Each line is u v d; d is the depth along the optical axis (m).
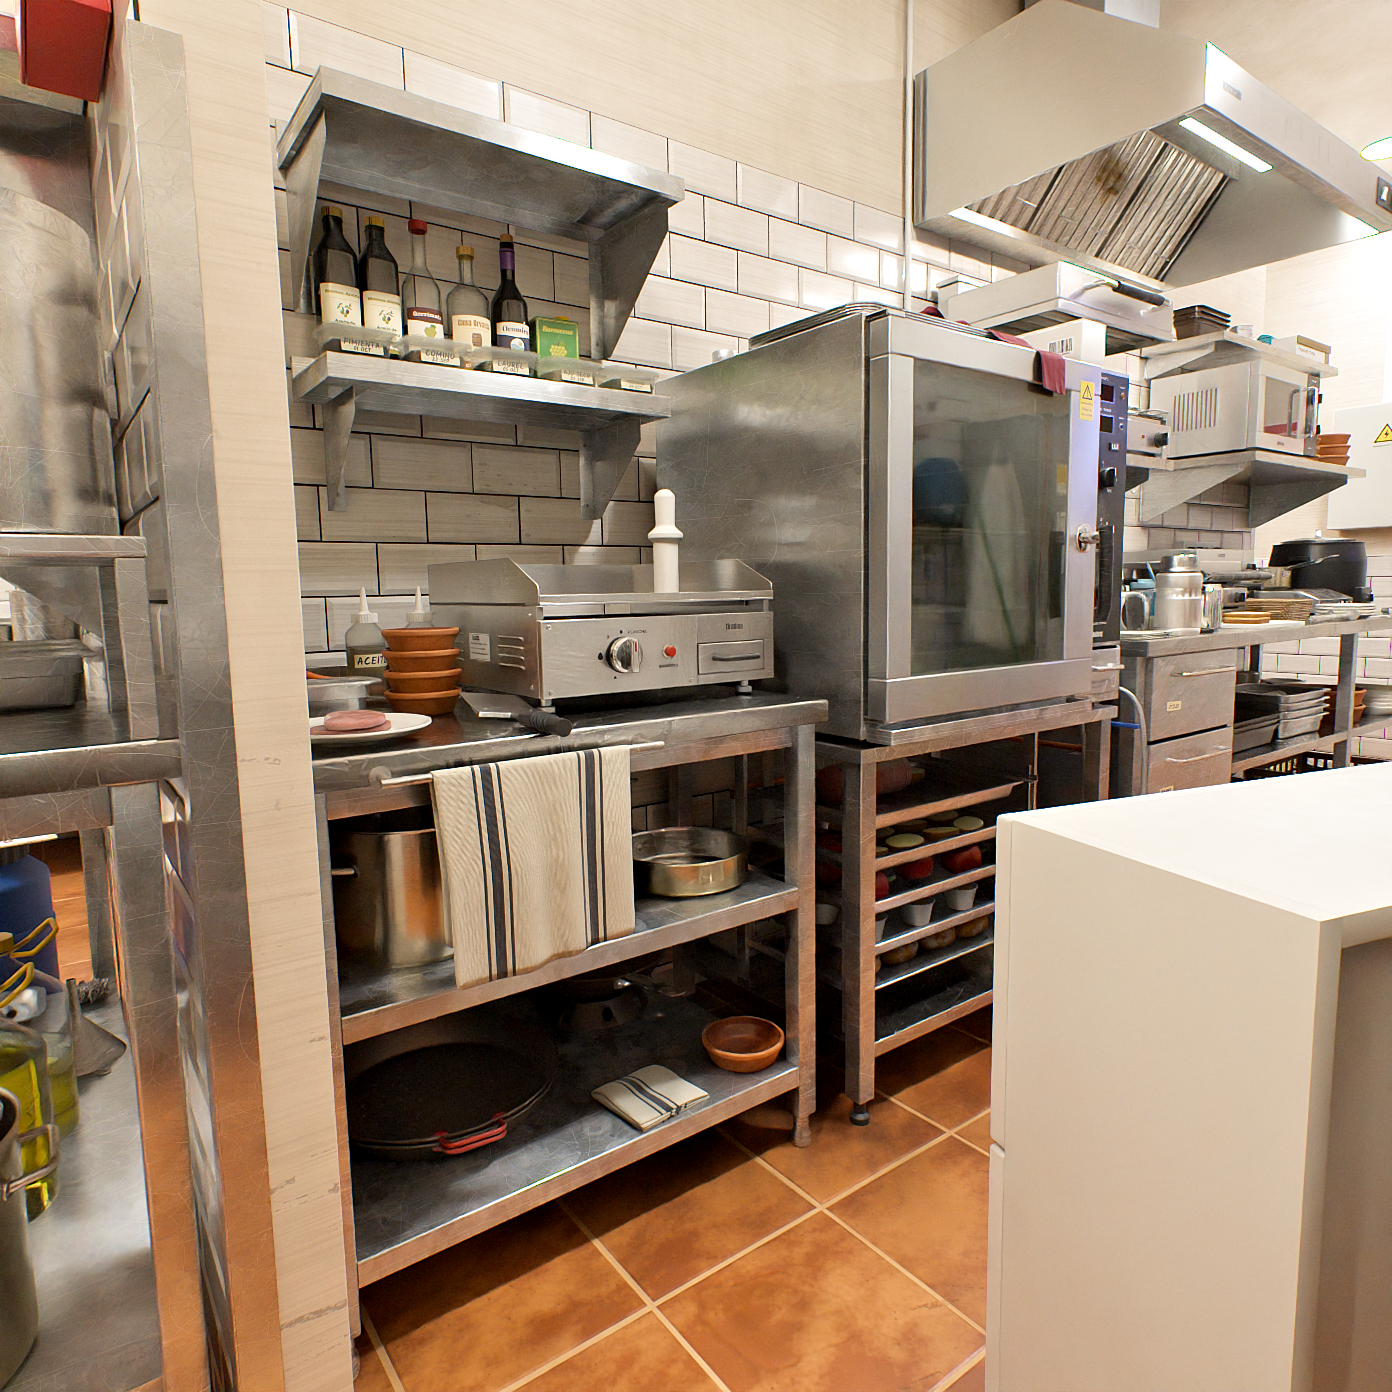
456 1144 1.296
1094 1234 0.885
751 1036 1.696
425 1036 1.684
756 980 1.972
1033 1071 0.952
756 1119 1.722
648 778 2.166
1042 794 2.433
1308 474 3.495
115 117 0.890
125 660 0.835
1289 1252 0.698
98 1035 1.597
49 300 0.819
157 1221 0.895
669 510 1.716
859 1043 1.670
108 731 0.904
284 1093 0.909
